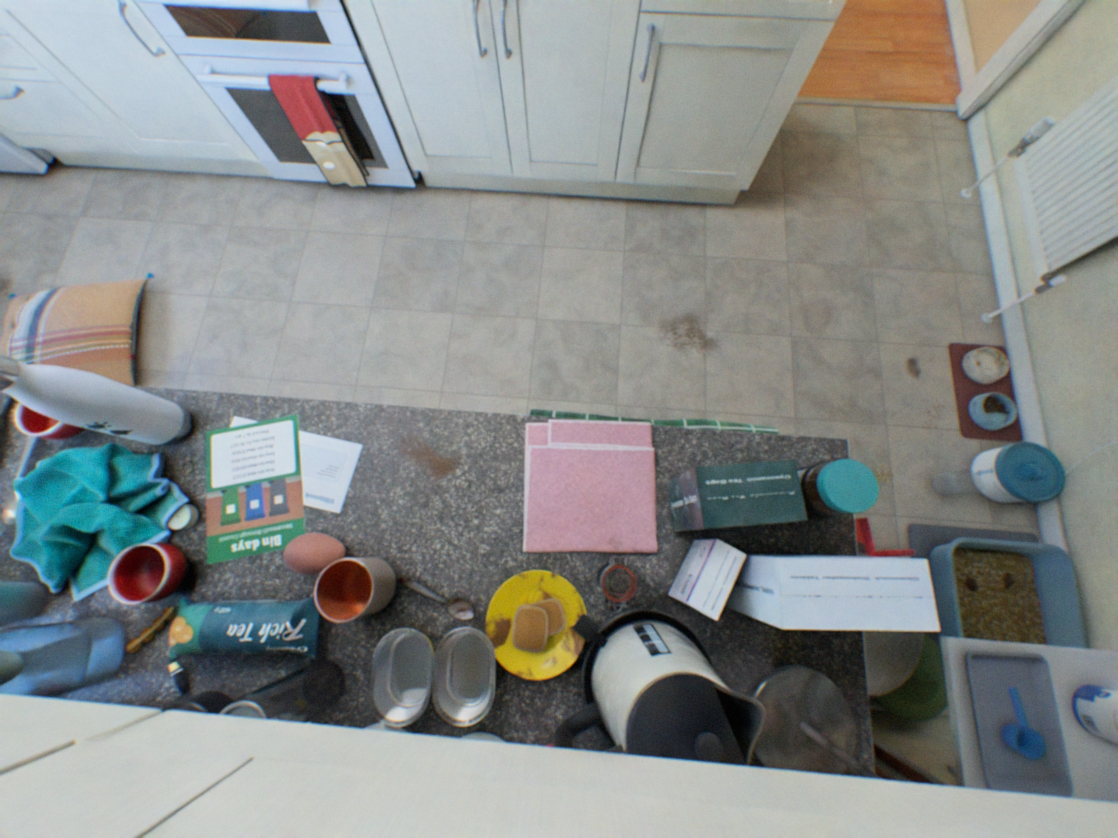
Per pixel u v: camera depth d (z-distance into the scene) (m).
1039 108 1.674
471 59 1.342
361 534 0.679
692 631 0.620
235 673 0.634
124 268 1.843
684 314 1.764
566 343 1.740
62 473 0.681
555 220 1.877
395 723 0.582
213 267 1.839
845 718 0.601
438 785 0.168
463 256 1.839
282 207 1.907
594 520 0.676
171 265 1.844
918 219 1.859
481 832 0.143
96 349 1.622
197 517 0.686
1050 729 0.867
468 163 1.707
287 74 1.415
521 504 0.687
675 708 0.419
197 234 1.879
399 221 1.884
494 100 1.453
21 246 1.874
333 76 1.409
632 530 0.672
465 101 1.473
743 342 1.733
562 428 0.714
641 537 0.668
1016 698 0.857
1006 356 1.702
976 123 1.927
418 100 1.483
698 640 0.617
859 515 1.568
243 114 1.569
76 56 1.432
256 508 0.688
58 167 1.971
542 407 1.677
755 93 1.371
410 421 0.722
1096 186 1.401
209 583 0.664
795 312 1.761
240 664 0.636
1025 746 0.860
